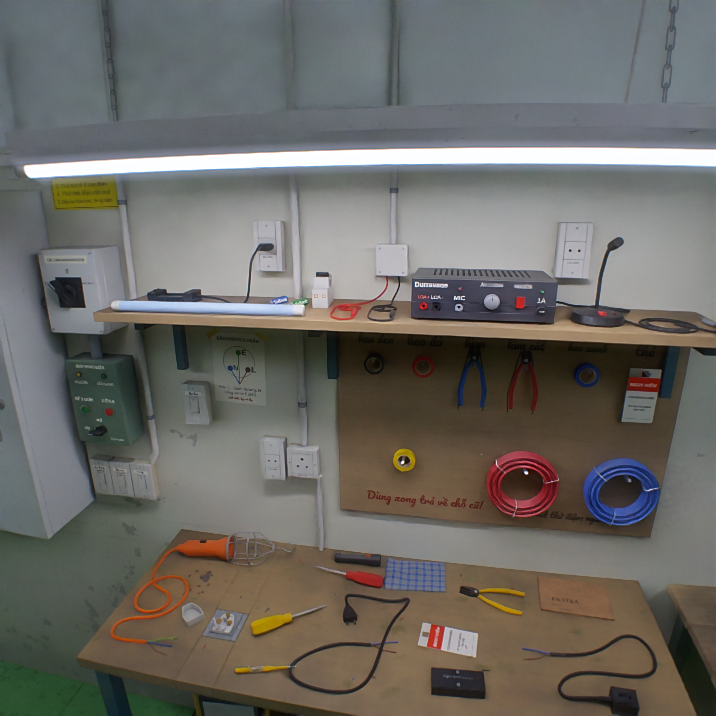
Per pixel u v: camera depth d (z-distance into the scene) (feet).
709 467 3.929
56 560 5.697
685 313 3.531
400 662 3.607
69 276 4.100
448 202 3.714
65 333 4.707
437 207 3.740
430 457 4.311
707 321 3.173
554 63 3.307
